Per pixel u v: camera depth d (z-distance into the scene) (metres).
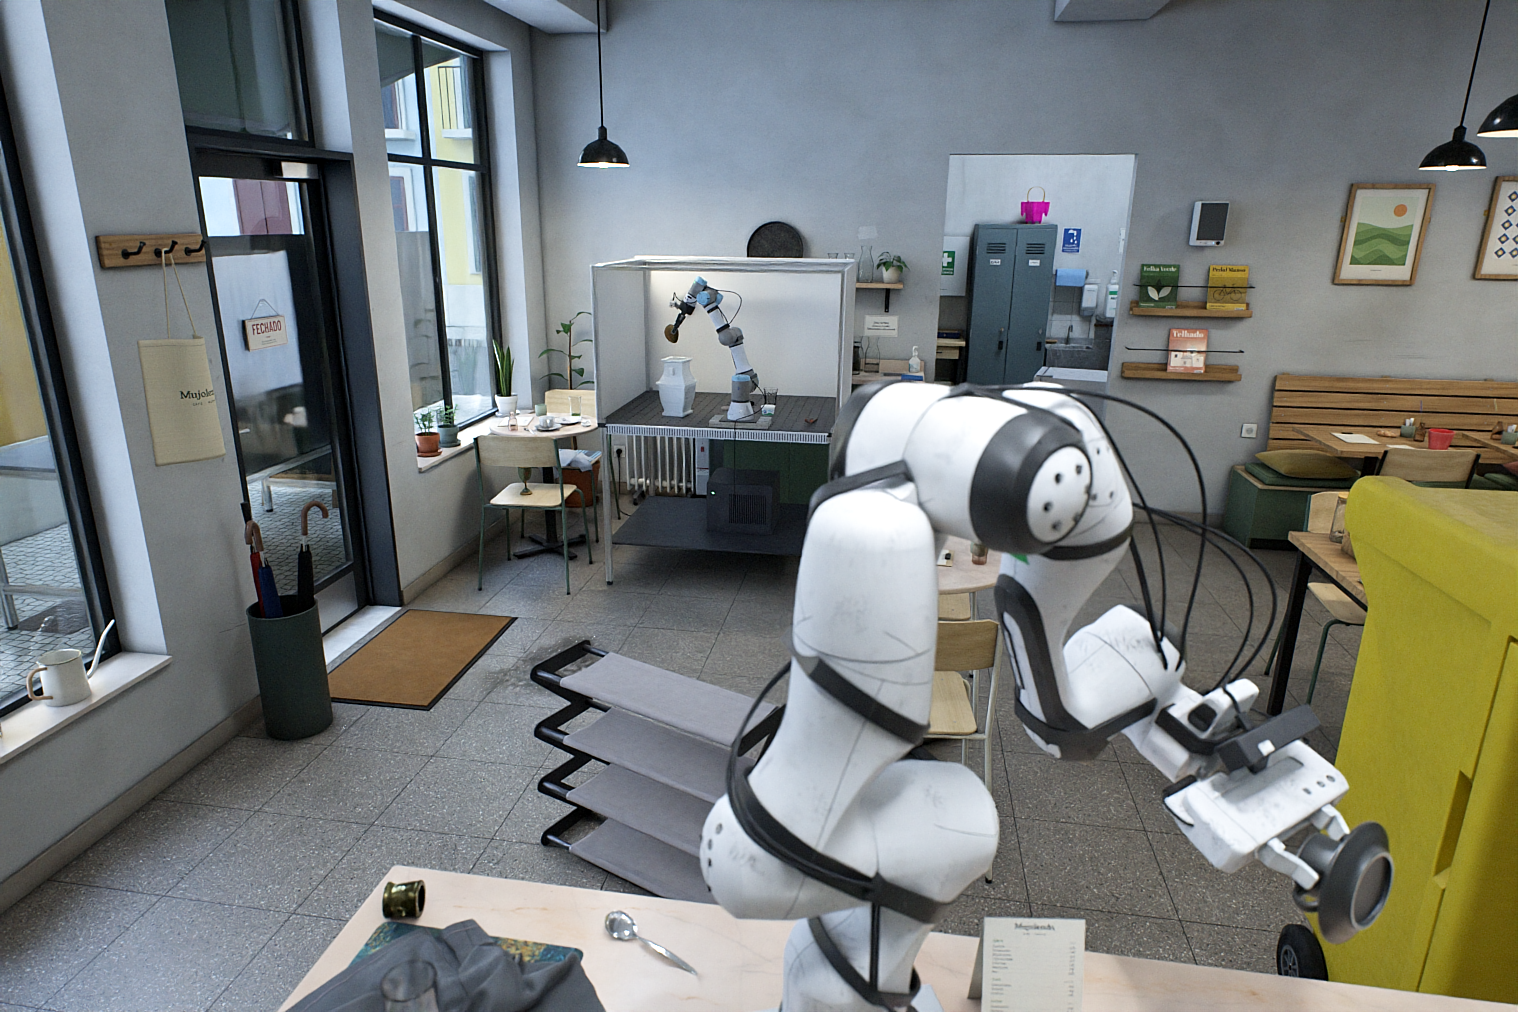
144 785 3.031
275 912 2.575
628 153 5.837
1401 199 5.208
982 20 5.301
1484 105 5.026
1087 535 0.788
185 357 3.002
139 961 2.402
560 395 5.759
